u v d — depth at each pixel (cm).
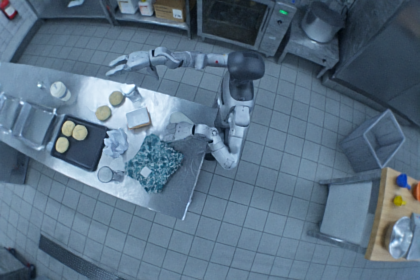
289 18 146.0
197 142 103.3
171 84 205.9
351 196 138.9
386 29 99.4
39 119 104.5
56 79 110.6
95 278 164.8
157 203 96.8
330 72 197.6
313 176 188.7
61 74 111.3
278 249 174.0
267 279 167.7
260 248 174.2
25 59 215.7
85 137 101.4
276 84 208.4
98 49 215.8
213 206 181.9
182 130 85.6
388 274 163.2
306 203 183.2
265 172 188.9
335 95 208.2
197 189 184.8
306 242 175.2
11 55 198.0
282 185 186.6
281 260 171.7
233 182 186.6
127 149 102.0
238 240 175.7
